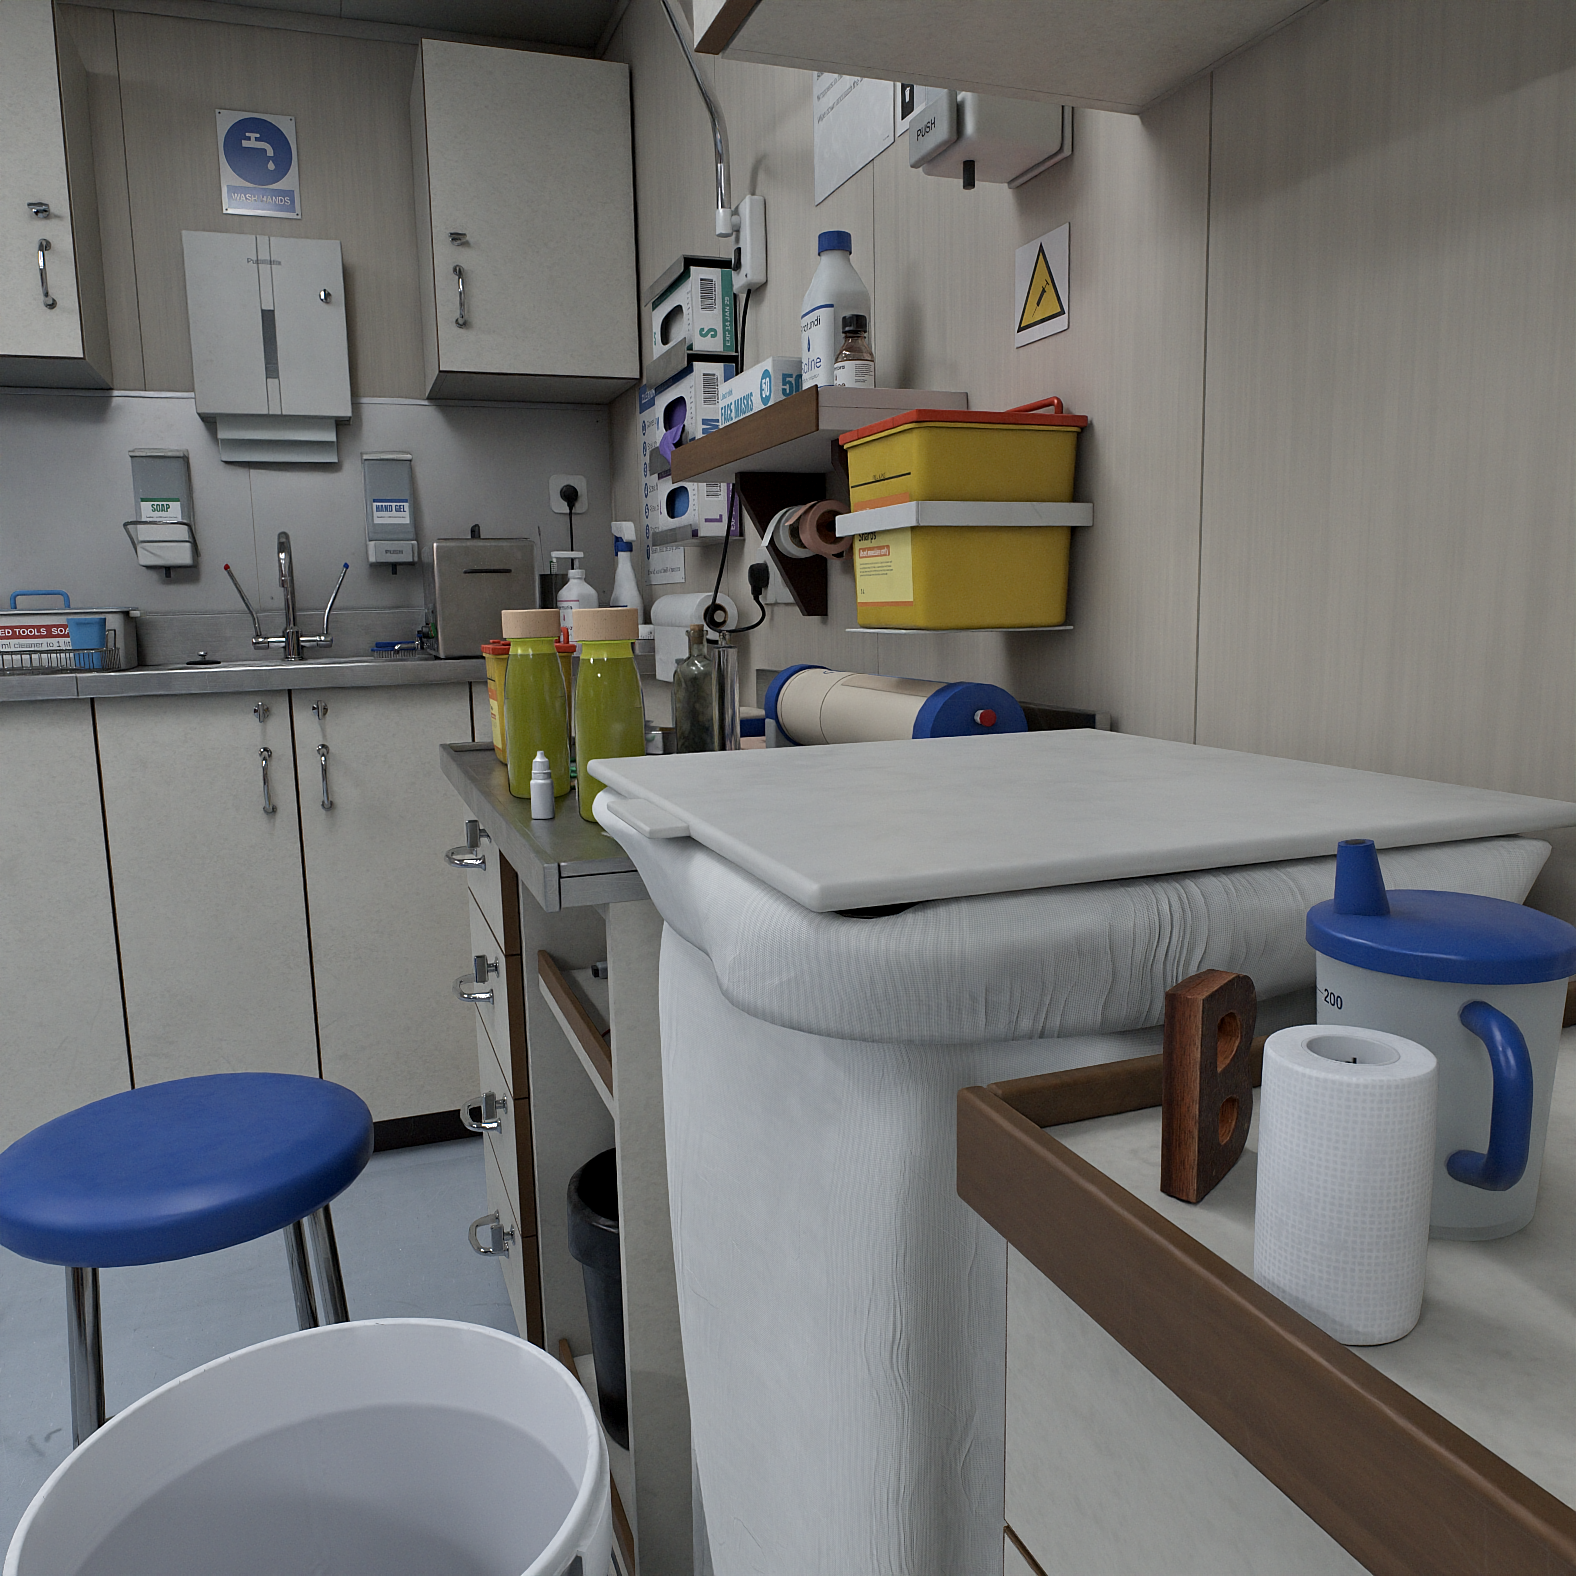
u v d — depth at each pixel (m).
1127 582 1.042
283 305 2.417
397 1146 2.313
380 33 2.519
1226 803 0.643
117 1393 1.594
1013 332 1.181
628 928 0.940
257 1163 1.087
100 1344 1.054
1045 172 1.110
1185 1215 0.399
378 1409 0.994
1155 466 0.996
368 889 2.175
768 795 0.702
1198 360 0.938
